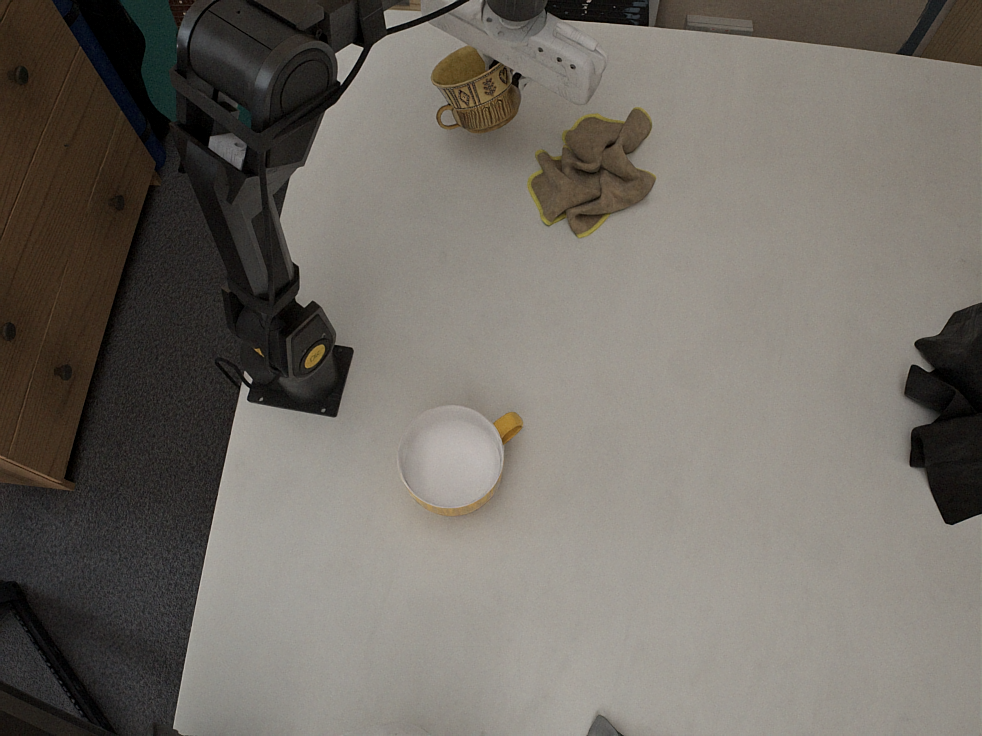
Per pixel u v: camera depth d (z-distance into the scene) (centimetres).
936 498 73.8
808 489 74.7
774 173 89.2
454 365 80.0
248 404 78.5
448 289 83.4
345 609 70.7
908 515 73.5
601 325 81.7
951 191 88.4
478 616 70.4
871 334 81.1
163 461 154.7
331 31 45.3
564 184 84.3
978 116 93.0
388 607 70.8
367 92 94.2
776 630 69.5
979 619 69.4
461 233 86.1
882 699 66.9
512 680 68.2
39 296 133.7
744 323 81.7
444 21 74.6
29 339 131.6
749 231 86.1
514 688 67.9
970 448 70.9
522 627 70.0
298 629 70.0
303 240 86.0
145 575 145.8
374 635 69.8
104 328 157.8
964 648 68.4
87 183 146.2
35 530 149.1
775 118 92.4
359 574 71.9
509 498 74.7
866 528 73.1
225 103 48.7
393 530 73.5
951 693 66.9
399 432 77.3
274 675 68.4
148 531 149.1
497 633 69.8
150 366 162.8
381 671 68.6
